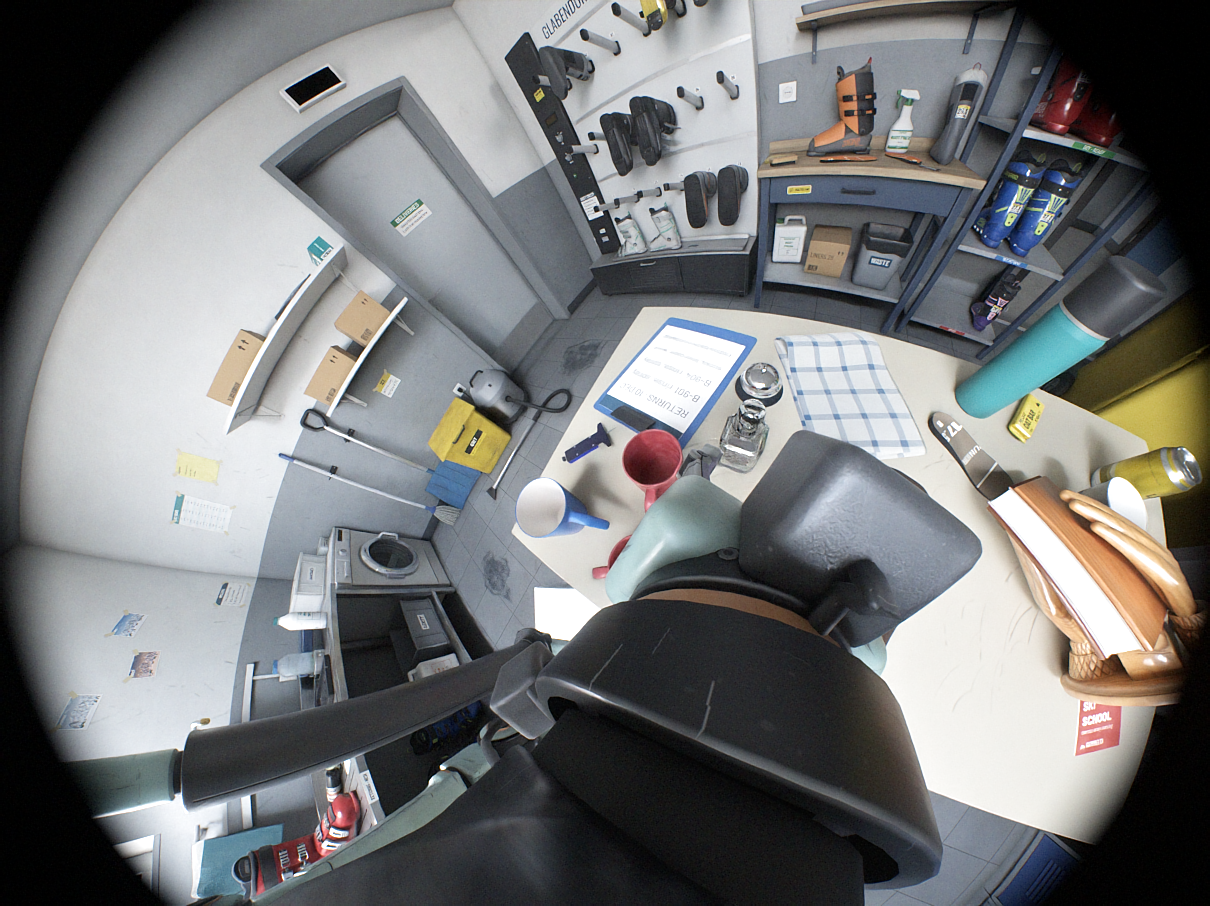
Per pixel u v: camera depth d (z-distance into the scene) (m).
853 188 0.402
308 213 0.435
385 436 1.260
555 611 0.521
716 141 0.625
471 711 0.755
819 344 0.287
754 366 0.310
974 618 0.098
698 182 0.717
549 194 1.314
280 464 0.755
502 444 1.704
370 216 0.732
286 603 0.741
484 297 1.591
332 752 0.062
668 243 1.235
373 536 1.315
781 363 0.334
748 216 0.922
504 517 1.479
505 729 0.182
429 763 0.595
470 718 0.734
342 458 1.060
